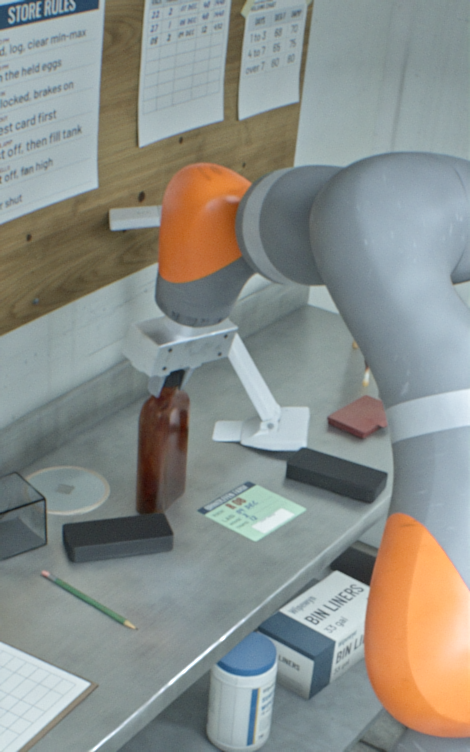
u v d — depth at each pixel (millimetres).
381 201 1113
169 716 2296
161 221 1491
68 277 1719
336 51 2089
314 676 2349
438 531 1132
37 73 1473
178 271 1497
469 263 1177
